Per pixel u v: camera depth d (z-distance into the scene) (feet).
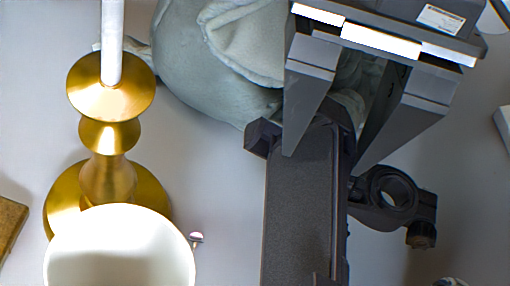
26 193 2.484
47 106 2.587
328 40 1.684
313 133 2.014
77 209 2.399
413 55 1.667
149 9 2.708
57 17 2.705
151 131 2.547
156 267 2.167
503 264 2.364
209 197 2.464
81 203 2.388
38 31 2.687
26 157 2.526
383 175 2.052
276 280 1.964
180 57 2.364
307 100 1.796
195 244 2.396
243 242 2.411
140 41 2.664
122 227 2.110
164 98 2.587
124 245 2.160
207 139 2.532
